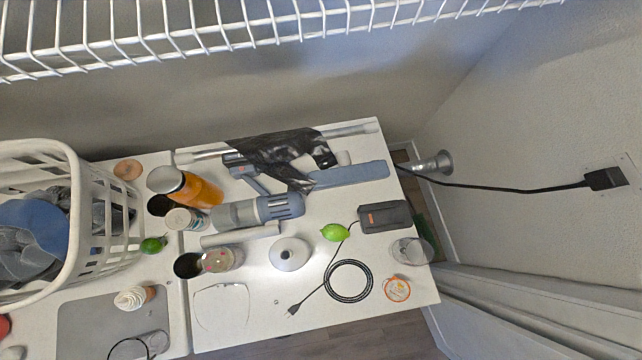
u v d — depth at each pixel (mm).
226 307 744
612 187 644
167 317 732
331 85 1009
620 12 583
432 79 1102
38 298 495
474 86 1093
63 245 712
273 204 735
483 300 1031
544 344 634
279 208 734
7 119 857
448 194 1519
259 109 1080
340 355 1554
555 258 906
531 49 808
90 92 808
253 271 773
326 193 843
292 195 751
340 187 849
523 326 822
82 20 587
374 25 298
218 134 1224
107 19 596
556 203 852
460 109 1221
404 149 1945
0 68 668
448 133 1367
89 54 676
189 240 798
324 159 837
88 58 446
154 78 801
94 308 738
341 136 877
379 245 796
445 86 1179
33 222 707
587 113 697
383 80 1041
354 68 933
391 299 690
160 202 770
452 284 1352
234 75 854
